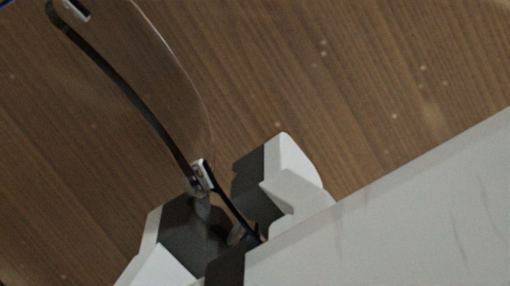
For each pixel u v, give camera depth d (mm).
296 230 119
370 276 99
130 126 179
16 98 176
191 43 168
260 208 158
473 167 103
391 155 182
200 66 171
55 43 169
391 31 166
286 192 144
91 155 183
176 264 164
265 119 177
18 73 173
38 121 179
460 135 111
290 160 161
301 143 181
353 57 169
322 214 118
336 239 109
